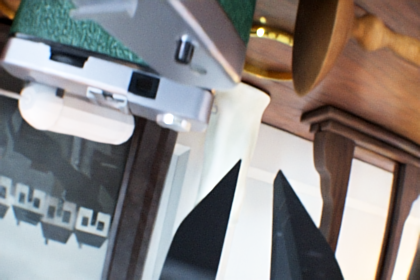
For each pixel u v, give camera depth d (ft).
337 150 1.082
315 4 0.427
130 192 1.123
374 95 0.866
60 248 1.113
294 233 0.491
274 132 1.448
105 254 1.154
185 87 0.569
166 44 0.324
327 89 0.929
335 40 0.360
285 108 1.185
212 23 0.309
